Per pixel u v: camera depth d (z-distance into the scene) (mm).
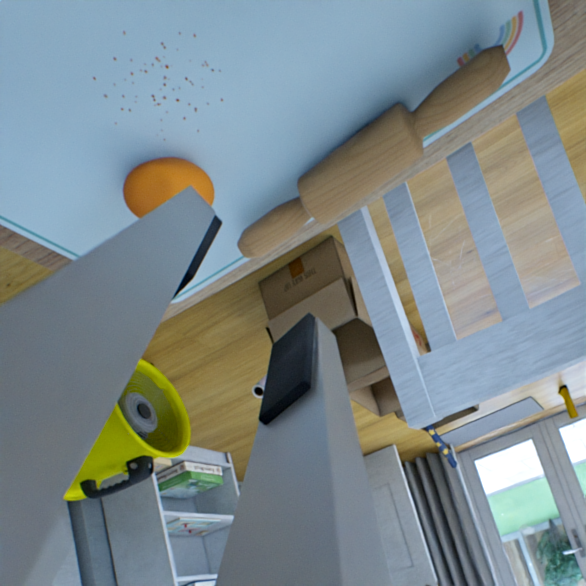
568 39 473
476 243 689
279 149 479
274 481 89
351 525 72
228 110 437
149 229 80
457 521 4416
